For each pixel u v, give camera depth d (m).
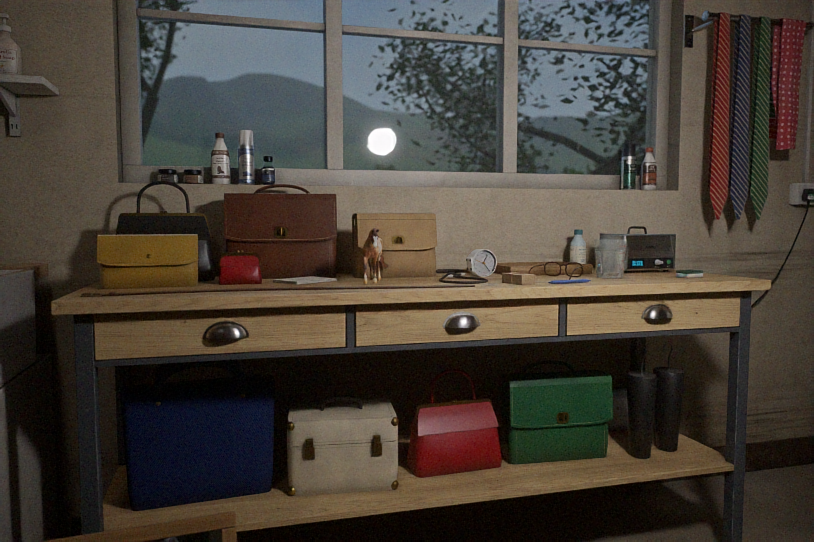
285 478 1.825
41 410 1.809
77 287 1.936
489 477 1.831
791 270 2.638
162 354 1.470
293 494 1.707
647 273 2.110
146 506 1.624
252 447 1.706
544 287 1.676
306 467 1.703
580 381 1.951
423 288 1.637
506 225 2.290
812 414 2.721
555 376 1.961
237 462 1.689
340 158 2.183
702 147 2.483
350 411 1.793
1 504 1.484
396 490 1.743
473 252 2.000
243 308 1.478
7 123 1.857
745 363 1.906
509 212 2.290
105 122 1.924
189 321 1.480
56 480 1.946
